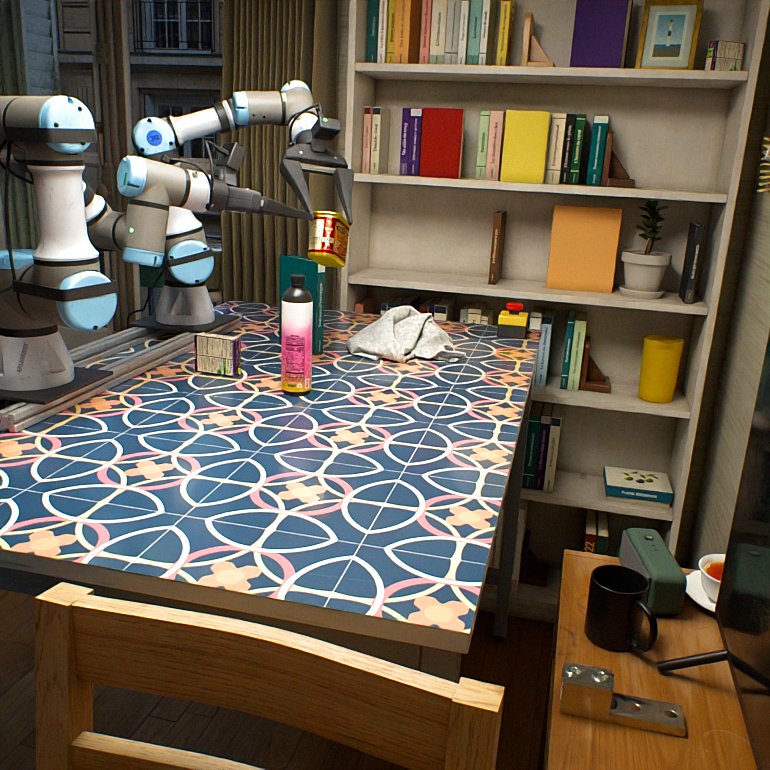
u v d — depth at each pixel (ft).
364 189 7.289
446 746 1.905
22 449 3.479
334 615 2.388
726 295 7.083
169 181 3.932
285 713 2.093
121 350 5.184
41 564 2.611
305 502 3.095
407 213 7.520
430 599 2.459
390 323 5.440
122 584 2.552
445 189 7.368
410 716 1.927
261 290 7.665
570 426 7.688
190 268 5.052
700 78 5.964
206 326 5.508
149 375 4.687
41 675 2.216
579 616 3.908
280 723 6.103
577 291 6.890
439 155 6.755
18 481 3.154
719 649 3.695
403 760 1.971
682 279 6.805
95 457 3.432
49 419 3.868
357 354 5.352
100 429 3.768
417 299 7.548
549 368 7.583
